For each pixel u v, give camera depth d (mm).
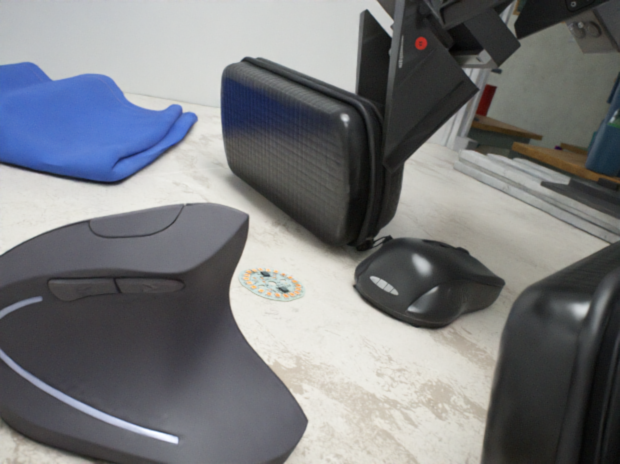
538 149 1622
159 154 469
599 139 1441
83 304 168
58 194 351
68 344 172
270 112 404
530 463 123
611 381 113
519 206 698
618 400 113
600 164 1437
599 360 116
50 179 370
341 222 365
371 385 246
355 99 366
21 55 635
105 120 516
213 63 753
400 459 206
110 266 163
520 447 124
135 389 174
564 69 3535
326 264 360
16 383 170
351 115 344
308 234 403
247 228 180
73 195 355
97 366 173
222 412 182
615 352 115
